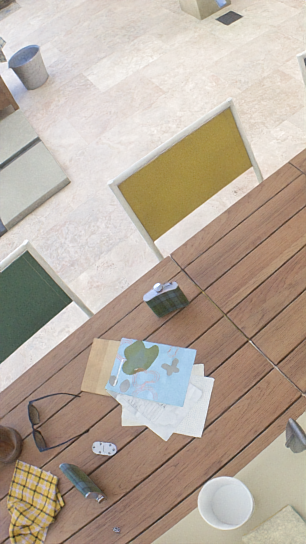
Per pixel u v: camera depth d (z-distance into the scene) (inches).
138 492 35.90
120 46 135.55
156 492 35.91
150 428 39.69
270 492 35.55
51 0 168.28
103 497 33.83
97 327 46.70
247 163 66.96
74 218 94.87
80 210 96.09
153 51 131.10
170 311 47.14
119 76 125.29
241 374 42.63
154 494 35.79
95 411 40.93
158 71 124.33
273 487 35.81
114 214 94.49
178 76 121.71
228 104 60.34
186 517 34.36
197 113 111.38
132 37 137.97
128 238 90.36
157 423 39.97
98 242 90.40
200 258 51.09
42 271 51.87
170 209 61.06
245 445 38.45
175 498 35.55
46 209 97.30
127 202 56.17
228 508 34.57
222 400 41.17
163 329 46.11
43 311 53.72
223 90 115.83
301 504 34.71
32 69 122.68
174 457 37.97
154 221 60.04
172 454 38.17
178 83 119.75
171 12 144.89
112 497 35.54
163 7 147.93
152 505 35.13
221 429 39.45
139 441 38.99
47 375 43.42
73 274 86.12
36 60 122.56
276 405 40.53
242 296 47.79
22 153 108.35
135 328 46.38
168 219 61.46
